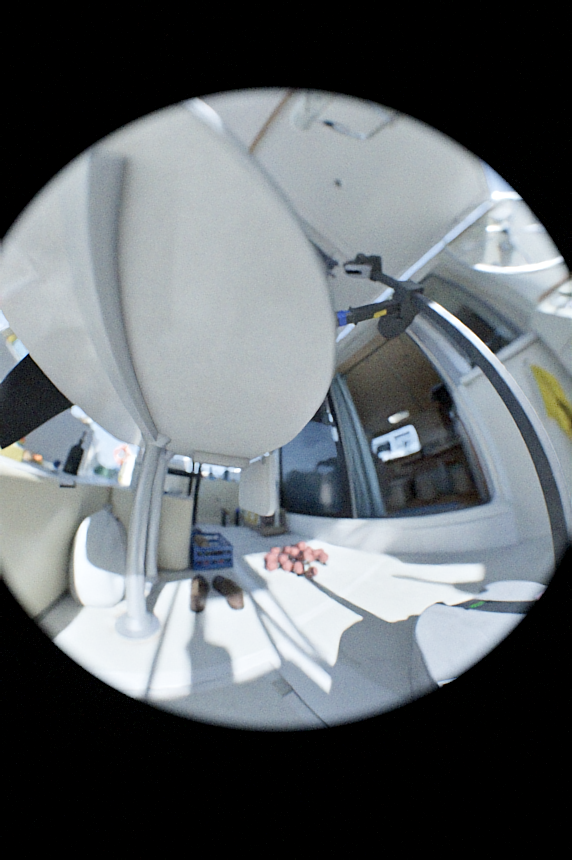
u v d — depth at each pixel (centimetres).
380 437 396.2
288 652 13.3
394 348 158.8
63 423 42.6
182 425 38.0
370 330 130.1
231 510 194.7
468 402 50.1
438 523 46.8
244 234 7.5
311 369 21.3
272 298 12.6
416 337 87.3
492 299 33.2
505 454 29.4
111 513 33.8
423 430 290.8
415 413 306.5
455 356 58.8
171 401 27.5
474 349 18.7
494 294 28.7
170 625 16.1
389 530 68.4
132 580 18.8
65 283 5.3
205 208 5.3
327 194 50.5
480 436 43.4
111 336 10.8
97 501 37.9
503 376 12.8
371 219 60.9
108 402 26.5
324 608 30.4
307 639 17.4
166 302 11.5
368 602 28.0
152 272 8.6
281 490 187.0
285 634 19.8
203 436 45.3
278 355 19.1
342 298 130.6
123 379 16.3
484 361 16.7
